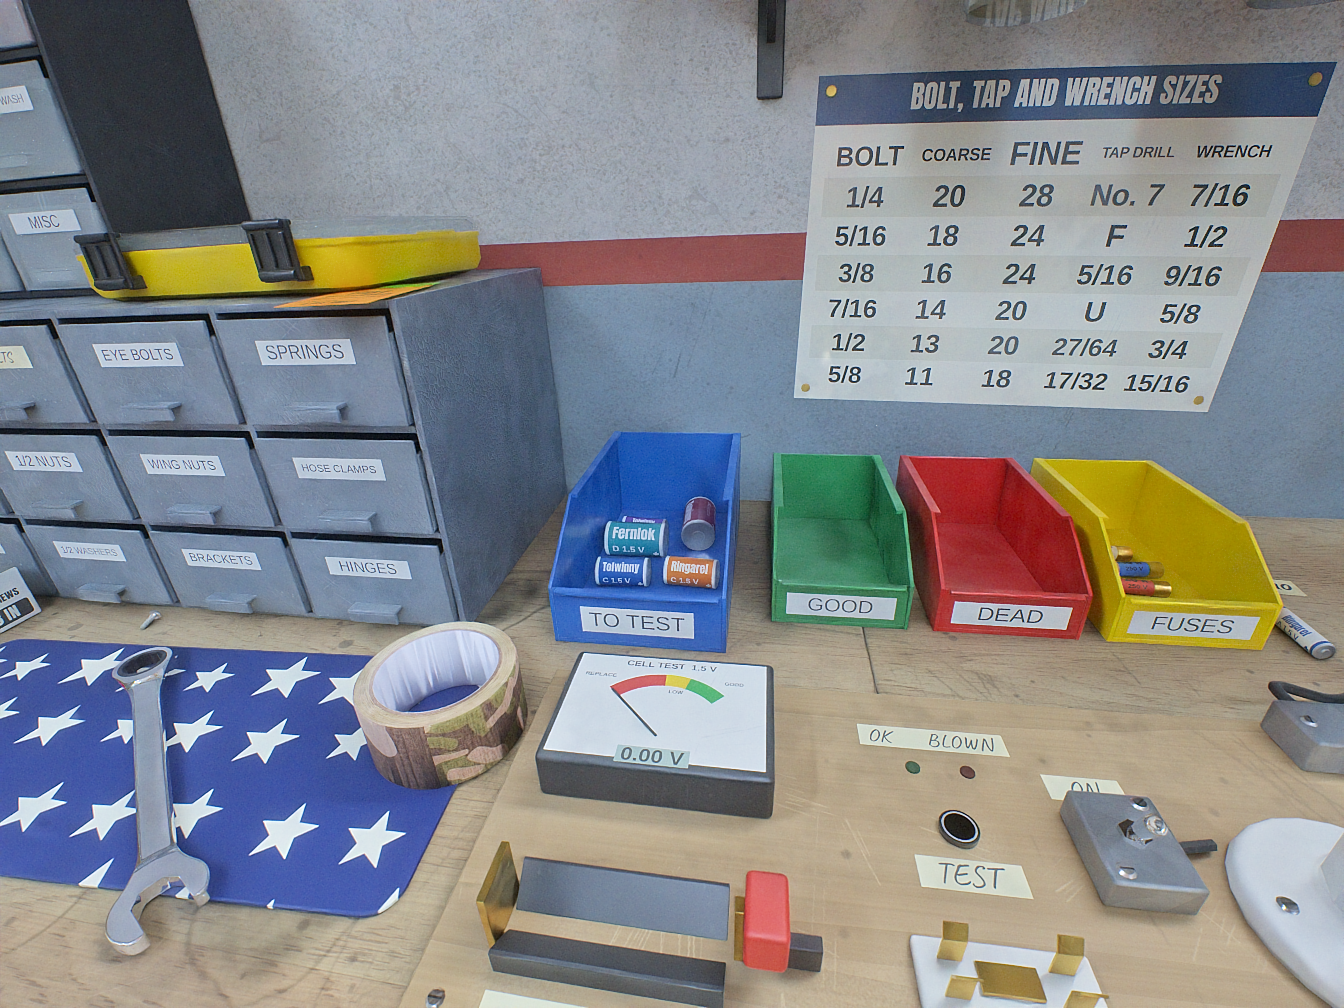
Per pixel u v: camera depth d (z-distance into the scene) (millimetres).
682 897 269
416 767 347
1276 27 466
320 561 489
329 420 415
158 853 313
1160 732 353
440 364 446
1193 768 329
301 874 309
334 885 304
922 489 533
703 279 620
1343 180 501
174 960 275
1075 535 468
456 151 604
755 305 623
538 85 567
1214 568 486
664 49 539
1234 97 489
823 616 487
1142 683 414
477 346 502
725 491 498
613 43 543
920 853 293
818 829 307
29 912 296
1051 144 523
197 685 446
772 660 453
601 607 462
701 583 529
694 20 527
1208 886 271
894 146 543
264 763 377
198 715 417
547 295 653
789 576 551
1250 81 482
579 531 530
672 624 458
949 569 551
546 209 615
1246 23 468
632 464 666
